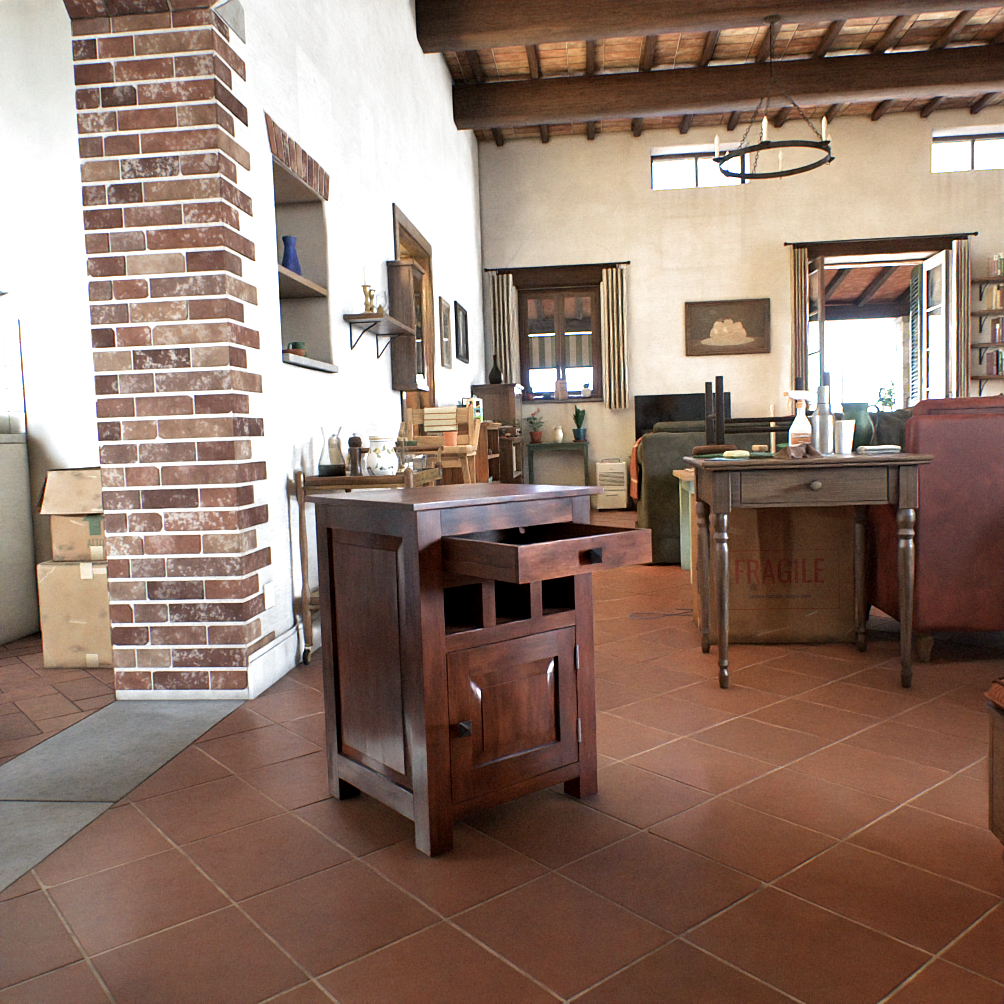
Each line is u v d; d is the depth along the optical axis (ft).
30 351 13.007
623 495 29.971
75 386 12.975
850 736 7.699
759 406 30.475
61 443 13.063
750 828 5.987
